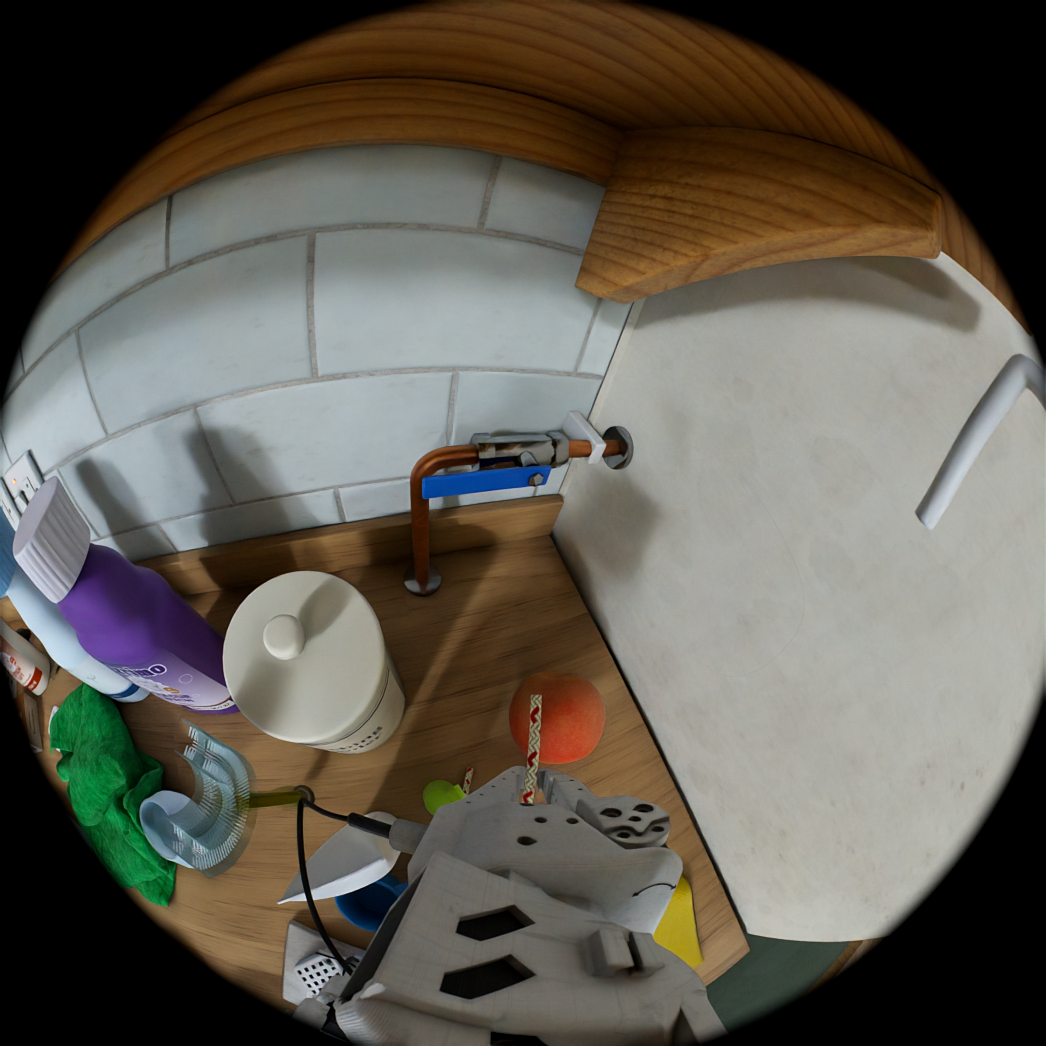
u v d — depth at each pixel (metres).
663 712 0.276
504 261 0.168
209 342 0.119
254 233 0.086
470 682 0.282
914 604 0.084
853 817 0.083
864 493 0.111
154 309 0.074
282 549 0.260
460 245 0.150
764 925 0.095
